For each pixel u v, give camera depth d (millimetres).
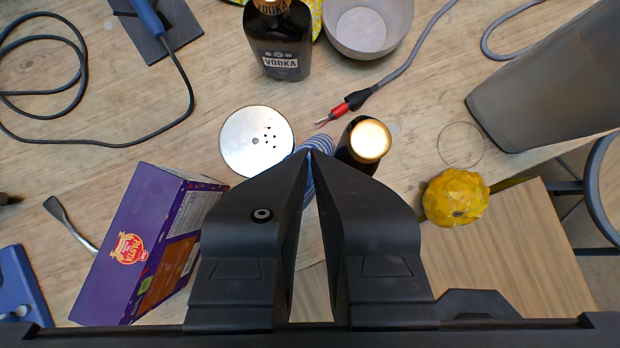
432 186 308
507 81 280
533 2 357
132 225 221
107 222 350
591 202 631
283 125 245
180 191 227
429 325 63
